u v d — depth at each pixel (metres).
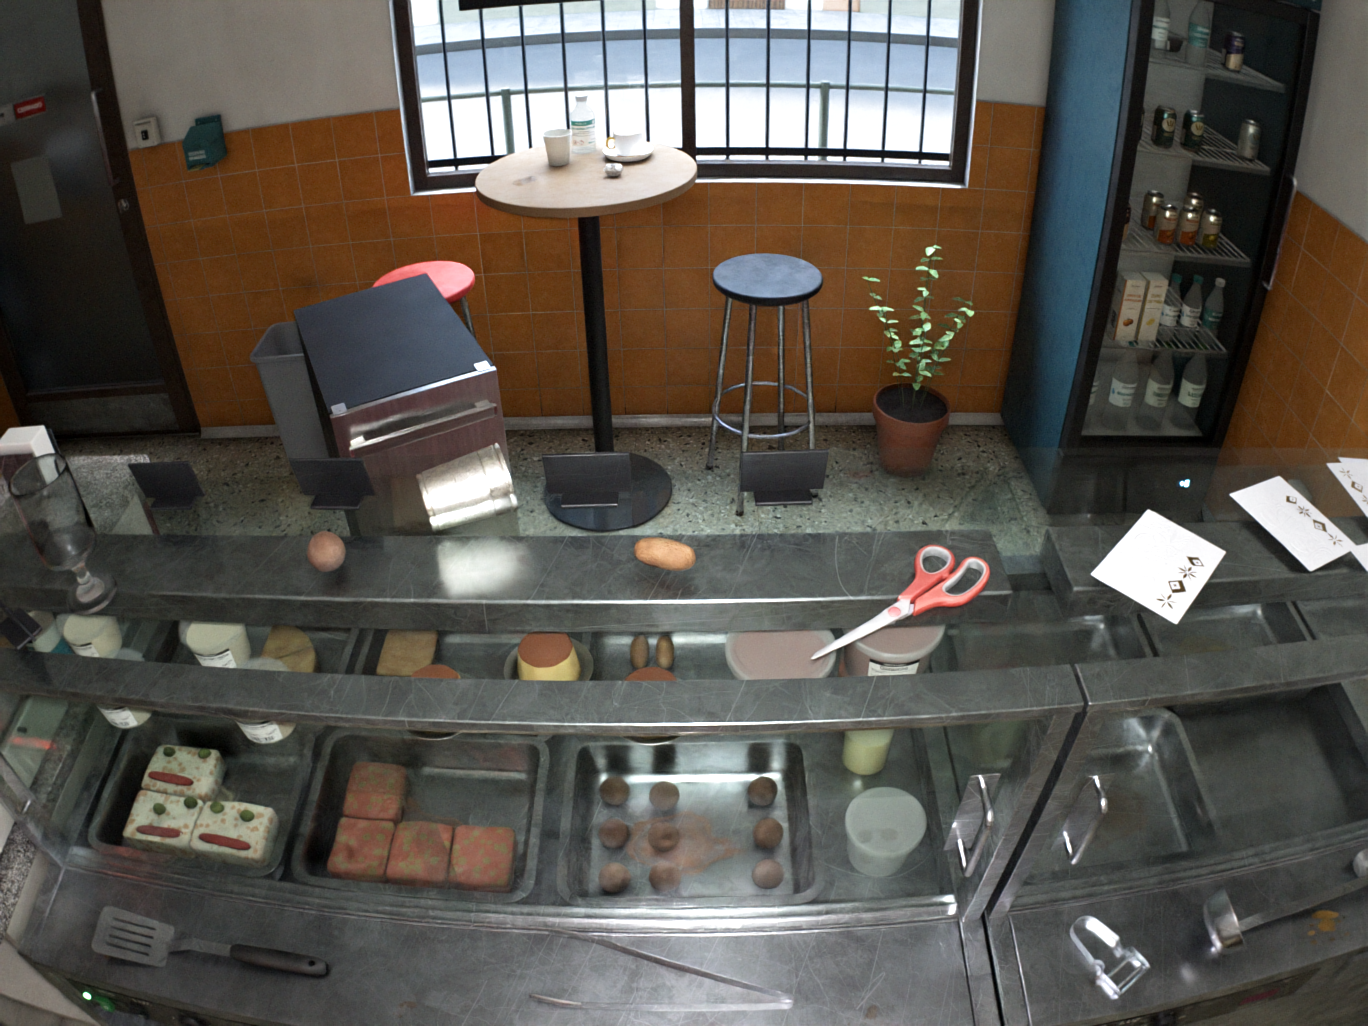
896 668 1.020
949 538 0.957
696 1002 0.951
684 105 2.803
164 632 1.418
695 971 0.976
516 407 3.414
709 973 0.966
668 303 3.167
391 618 0.915
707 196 2.937
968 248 3.021
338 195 2.913
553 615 0.908
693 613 0.905
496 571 0.933
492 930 1.029
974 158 2.830
